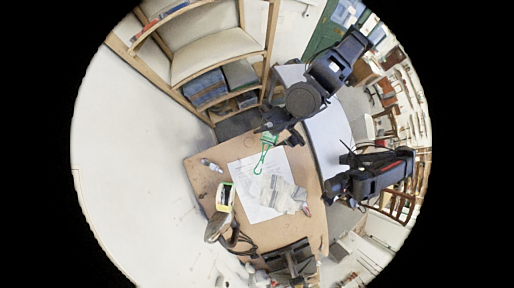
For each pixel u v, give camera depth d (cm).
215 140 125.7
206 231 25.0
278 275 24.9
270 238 40.7
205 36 49.0
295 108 15.5
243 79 77.3
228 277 21.6
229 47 45.4
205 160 42.0
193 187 43.7
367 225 97.8
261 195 42.8
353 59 9.0
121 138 14.4
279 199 40.2
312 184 43.3
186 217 31.1
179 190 35.9
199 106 80.8
